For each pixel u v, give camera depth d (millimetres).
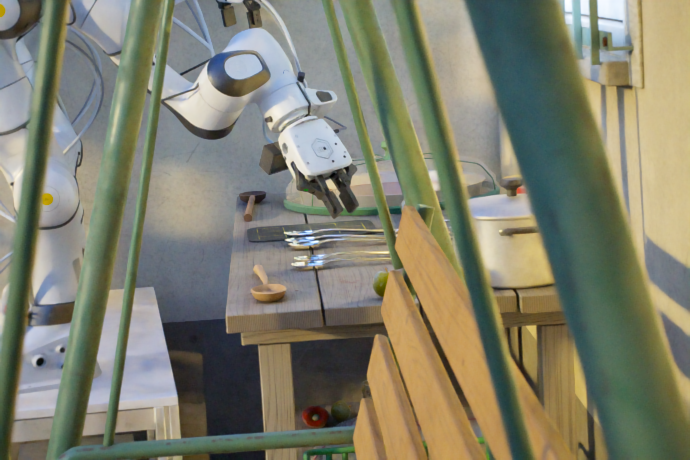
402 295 2155
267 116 3095
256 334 2760
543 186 844
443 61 4021
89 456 2355
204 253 4062
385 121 2442
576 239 845
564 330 2787
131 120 2423
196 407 4115
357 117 2309
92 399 2987
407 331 2015
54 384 3077
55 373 3100
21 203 986
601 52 2745
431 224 2462
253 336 2761
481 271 1003
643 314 855
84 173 4022
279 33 3995
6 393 1000
